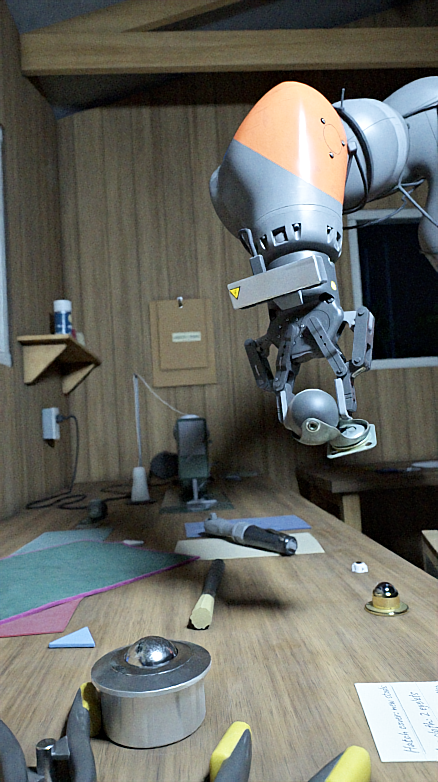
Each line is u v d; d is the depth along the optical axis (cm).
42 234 222.8
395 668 48.0
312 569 81.2
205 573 82.7
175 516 137.6
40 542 114.1
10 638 60.8
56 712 44.0
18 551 106.2
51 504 173.0
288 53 211.0
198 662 41.2
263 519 125.0
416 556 259.4
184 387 258.3
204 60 208.9
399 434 262.7
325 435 50.5
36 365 185.9
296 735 38.7
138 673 39.3
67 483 242.2
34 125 220.0
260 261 51.2
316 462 259.6
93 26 211.4
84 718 38.5
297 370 57.1
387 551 89.2
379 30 213.8
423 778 33.3
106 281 259.5
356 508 197.9
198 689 40.5
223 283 262.6
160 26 217.0
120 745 38.8
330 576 77.1
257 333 262.0
